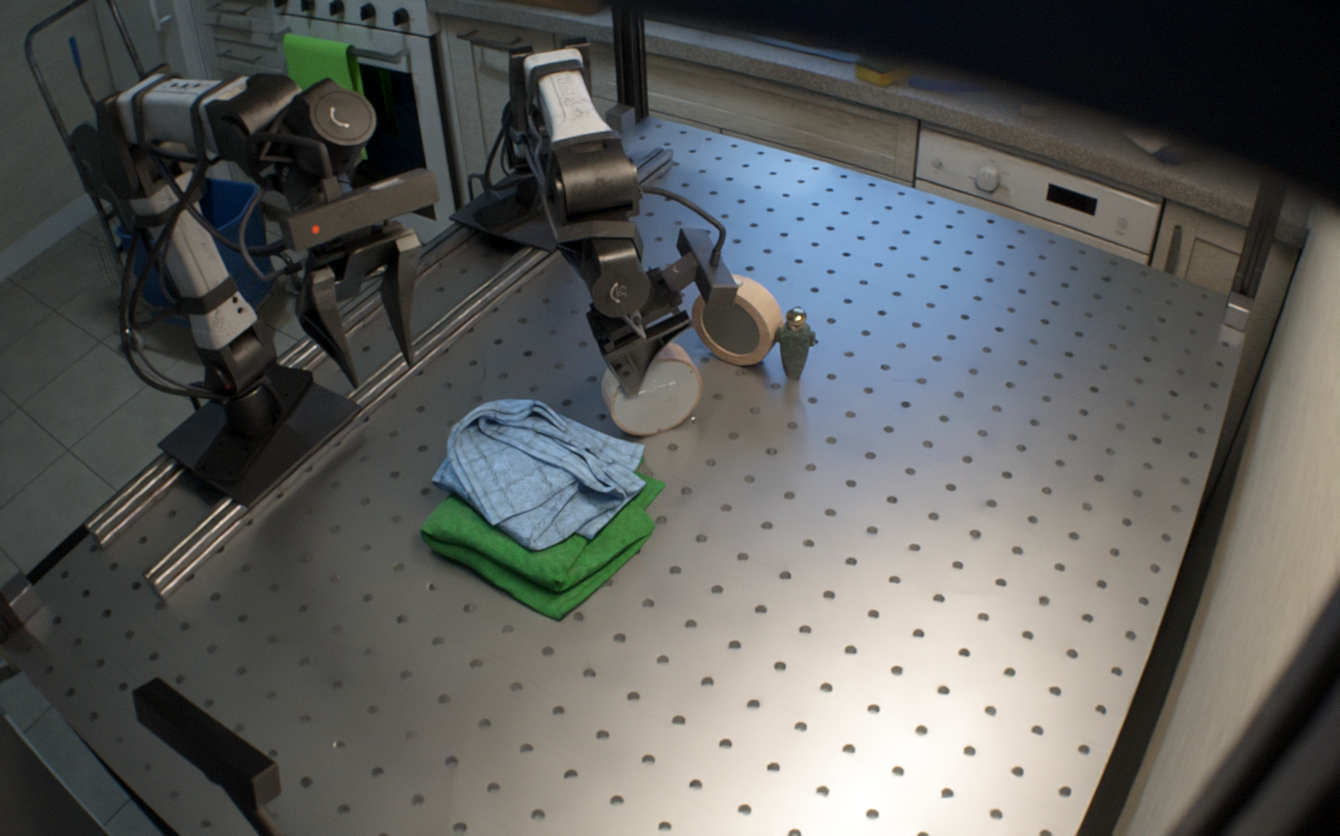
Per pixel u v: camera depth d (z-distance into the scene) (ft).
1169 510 3.771
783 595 3.573
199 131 2.832
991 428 4.134
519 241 4.999
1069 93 0.182
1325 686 0.323
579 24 6.672
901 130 5.981
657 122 6.096
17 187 10.095
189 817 2.925
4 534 7.440
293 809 2.973
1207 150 0.172
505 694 3.304
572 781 3.069
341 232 2.544
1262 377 5.229
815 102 6.194
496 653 3.423
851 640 3.424
